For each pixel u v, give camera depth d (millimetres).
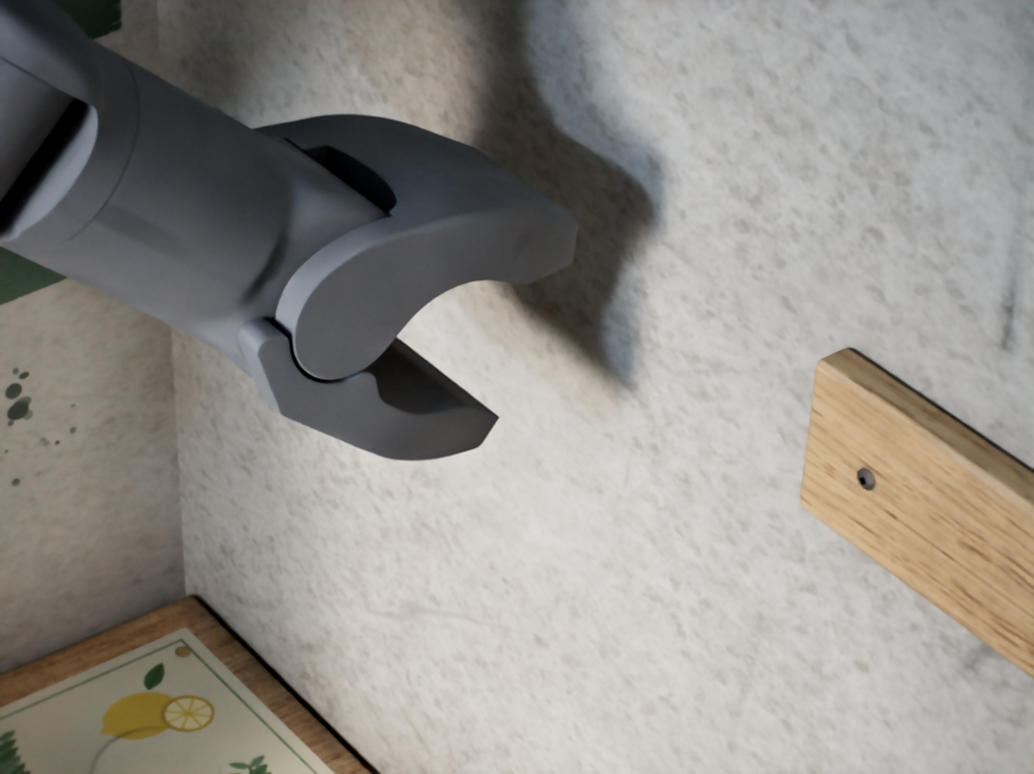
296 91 1069
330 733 1240
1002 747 832
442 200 804
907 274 795
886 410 800
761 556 908
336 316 782
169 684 1263
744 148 840
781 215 836
